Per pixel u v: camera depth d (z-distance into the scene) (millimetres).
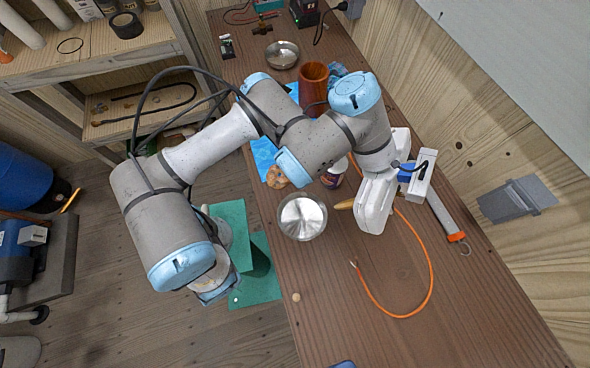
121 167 297
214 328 1358
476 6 495
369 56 978
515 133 522
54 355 1319
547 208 505
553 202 479
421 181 342
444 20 574
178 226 269
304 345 572
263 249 1533
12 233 1349
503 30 460
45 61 928
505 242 625
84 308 1418
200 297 453
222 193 1726
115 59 971
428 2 602
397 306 604
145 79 1453
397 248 666
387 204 389
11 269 1265
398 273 638
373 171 359
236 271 492
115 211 1683
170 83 1447
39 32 1011
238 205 725
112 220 1654
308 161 285
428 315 594
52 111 1140
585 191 436
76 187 1773
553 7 383
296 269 648
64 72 953
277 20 1143
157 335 1349
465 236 636
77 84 1352
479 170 637
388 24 812
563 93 402
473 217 700
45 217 1675
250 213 1655
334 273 641
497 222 568
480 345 565
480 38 506
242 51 1049
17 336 1293
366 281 631
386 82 919
